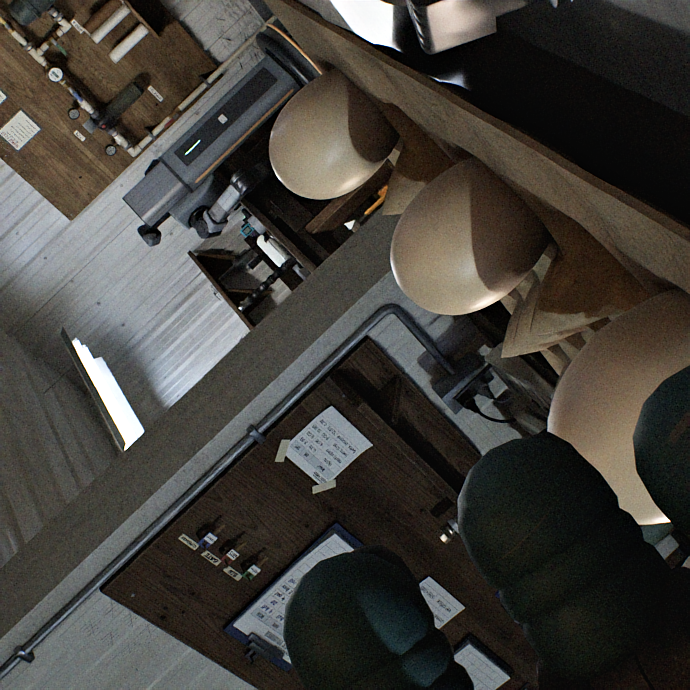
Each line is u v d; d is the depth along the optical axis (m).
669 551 2.126
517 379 1.933
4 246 6.534
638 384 0.253
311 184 0.411
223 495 2.162
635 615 0.093
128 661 2.310
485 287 0.333
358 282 2.126
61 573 2.121
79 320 6.964
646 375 0.252
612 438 0.254
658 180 0.297
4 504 4.582
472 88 0.378
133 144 6.536
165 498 2.122
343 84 0.405
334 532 2.306
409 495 2.380
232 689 2.454
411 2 0.209
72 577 2.116
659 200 0.300
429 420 2.302
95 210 6.670
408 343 2.231
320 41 0.401
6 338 6.696
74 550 2.139
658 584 0.095
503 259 0.330
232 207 5.624
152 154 6.658
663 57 0.234
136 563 2.149
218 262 7.043
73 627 2.205
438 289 0.333
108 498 2.172
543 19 0.273
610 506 0.097
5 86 6.072
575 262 0.331
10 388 5.952
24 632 2.128
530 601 0.096
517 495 0.096
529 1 0.221
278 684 2.483
